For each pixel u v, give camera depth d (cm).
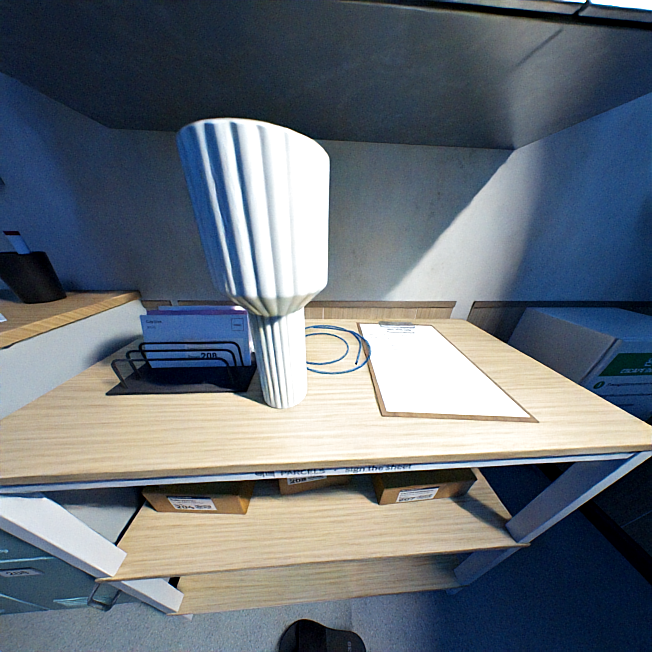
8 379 29.1
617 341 41.7
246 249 14.9
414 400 28.9
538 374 35.8
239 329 34.1
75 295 44.8
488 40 18.6
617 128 40.6
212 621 58.2
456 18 16.8
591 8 16.0
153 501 41.9
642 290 59.3
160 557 38.4
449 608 61.1
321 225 17.3
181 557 38.4
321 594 55.7
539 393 31.4
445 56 20.3
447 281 54.3
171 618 58.6
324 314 56.6
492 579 66.5
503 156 41.7
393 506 46.4
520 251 51.5
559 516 35.0
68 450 21.8
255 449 22.3
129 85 25.4
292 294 17.6
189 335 33.8
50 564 39.1
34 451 21.6
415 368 36.0
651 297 60.7
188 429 24.4
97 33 18.8
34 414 25.9
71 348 36.7
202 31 18.4
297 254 16.1
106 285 49.4
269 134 12.0
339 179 41.9
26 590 45.7
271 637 56.1
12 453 21.4
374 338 46.3
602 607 61.9
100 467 20.3
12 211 41.2
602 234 50.7
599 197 46.6
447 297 56.6
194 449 22.2
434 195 44.4
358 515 44.8
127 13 17.0
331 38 18.7
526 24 17.1
